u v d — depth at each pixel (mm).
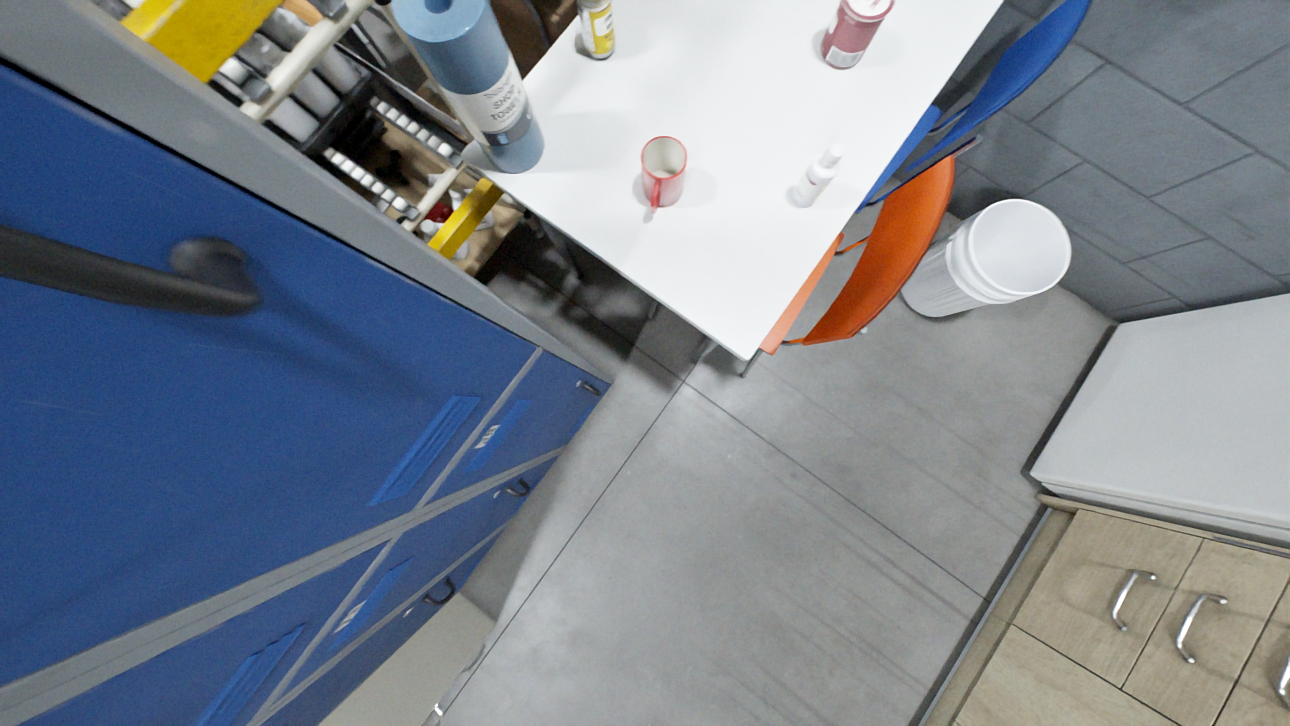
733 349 722
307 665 505
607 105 778
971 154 1291
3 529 143
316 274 185
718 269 739
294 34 818
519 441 735
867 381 1454
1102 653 997
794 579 1376
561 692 1338
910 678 1339
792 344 979
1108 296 1412
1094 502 1250
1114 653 979
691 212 752
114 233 121
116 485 167
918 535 1391
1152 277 1266
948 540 1389
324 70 878
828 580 1376
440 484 514
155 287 101
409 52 1613
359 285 210
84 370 135
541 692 1339
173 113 116
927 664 1344
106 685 232
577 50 792
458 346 336
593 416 1443
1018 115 1122
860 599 1368
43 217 107
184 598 243
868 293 726
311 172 157
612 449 1429
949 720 1254
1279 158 887
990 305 1484
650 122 773
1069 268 1414
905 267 668
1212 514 956
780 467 1420
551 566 1385
